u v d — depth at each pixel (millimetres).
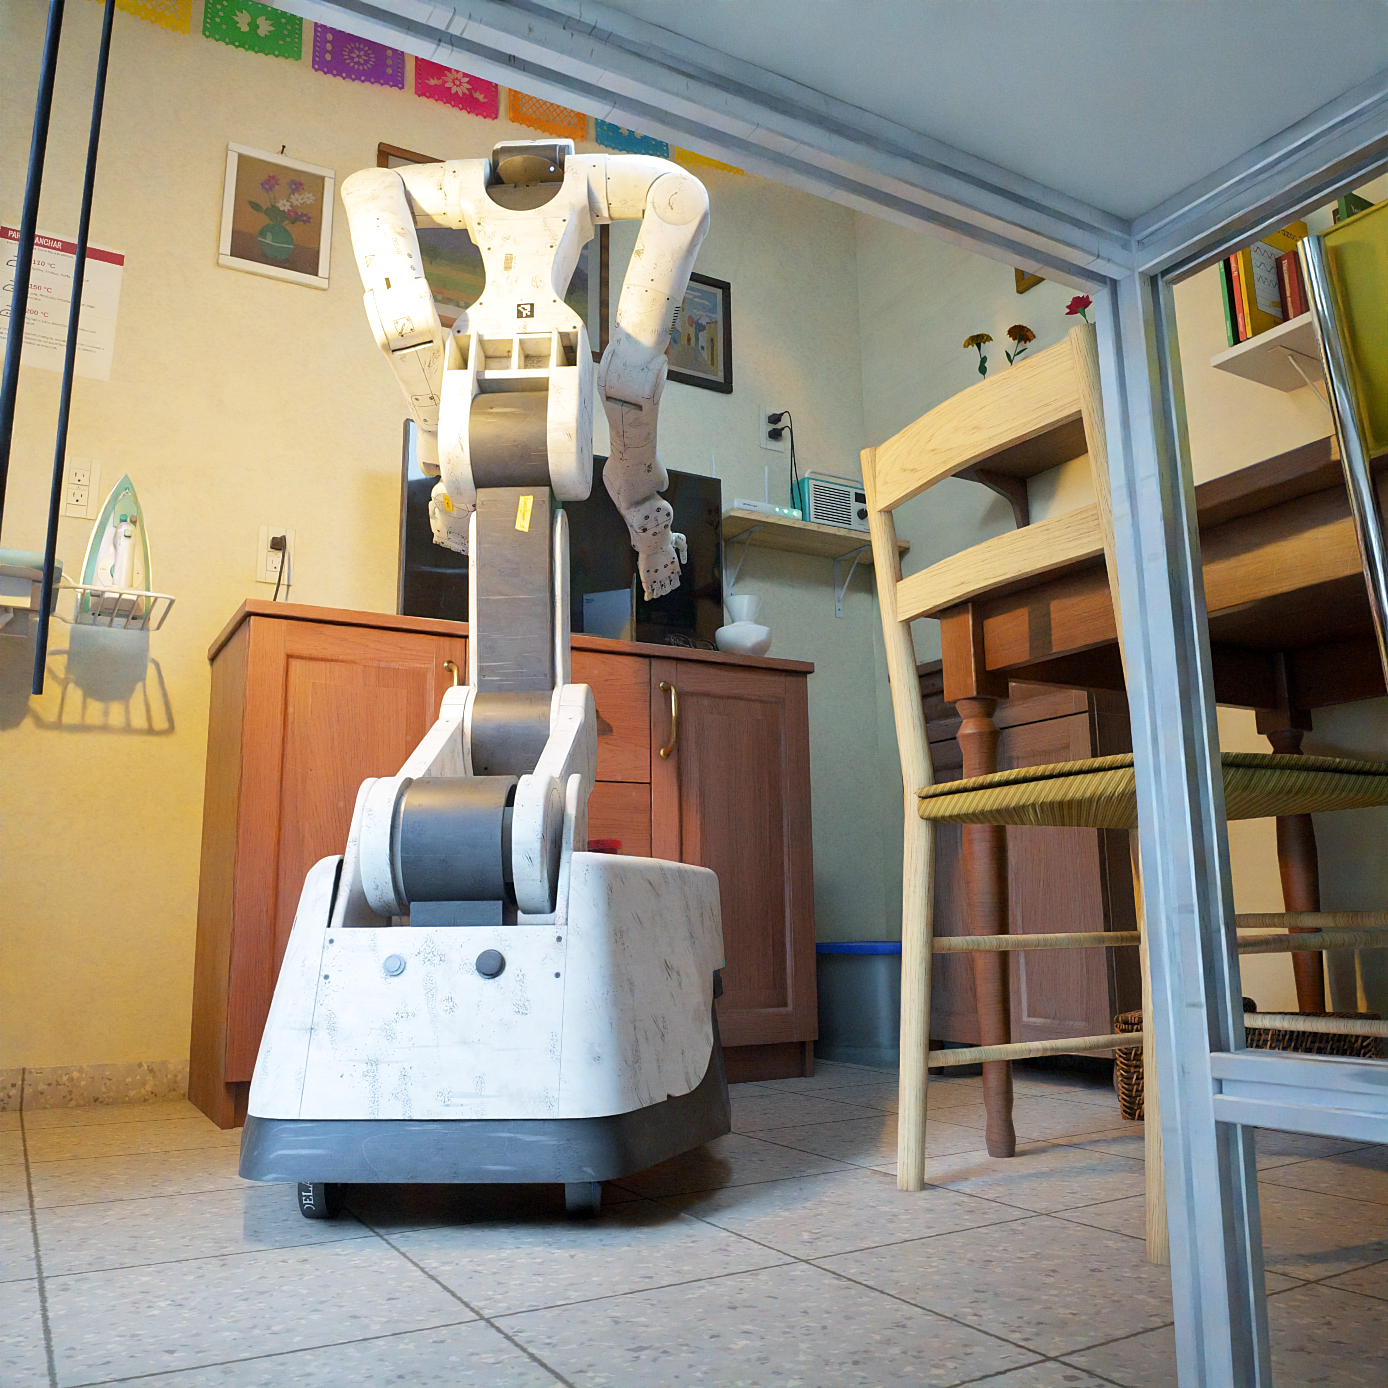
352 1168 1144
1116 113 704
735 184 3125
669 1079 1286
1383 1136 616
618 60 611
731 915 2282
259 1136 1171
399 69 2685
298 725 1941
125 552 1956
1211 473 2241
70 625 2153
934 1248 1103
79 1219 1238
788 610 2972
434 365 1747
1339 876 1958
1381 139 665
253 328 2416
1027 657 1548
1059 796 1230
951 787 1379
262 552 2345
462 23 572
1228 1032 727
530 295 1748
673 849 2242
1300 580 1221
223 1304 958
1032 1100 1981
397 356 1712
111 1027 2076
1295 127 709
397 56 2667
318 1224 1221
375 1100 1169
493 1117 1158
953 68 665
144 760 2178
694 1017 1387
